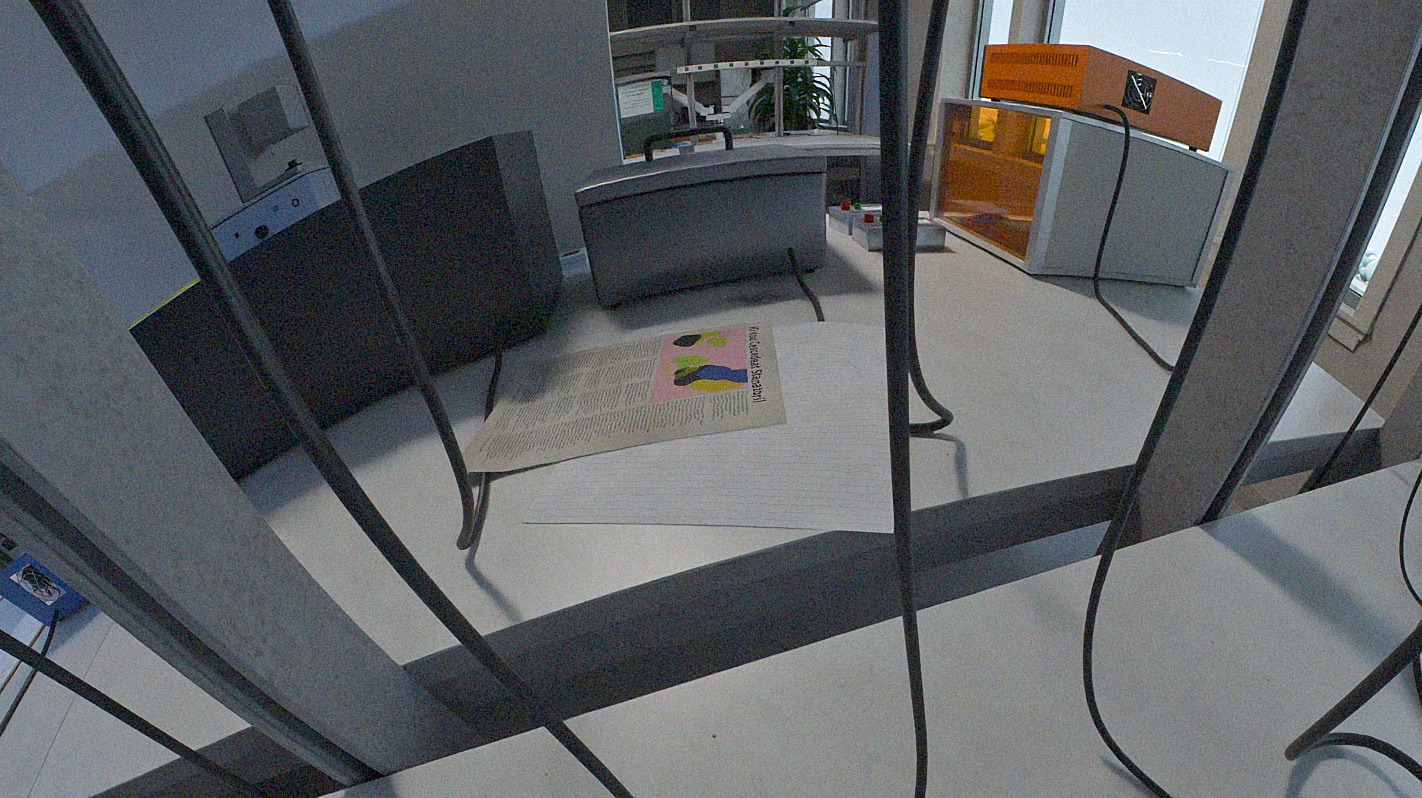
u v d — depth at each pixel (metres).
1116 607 0.293
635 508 0.318
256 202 0.199
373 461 0.356
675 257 0.513
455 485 0.332
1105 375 0.475
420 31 0.287
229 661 0.107
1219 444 0.301
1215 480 0.314
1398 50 0.081
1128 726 0.248
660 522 0.312
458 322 0.416
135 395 0.056
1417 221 0.704
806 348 0.449
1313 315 0.228
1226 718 0.252
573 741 0.114
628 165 0.527
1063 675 0.264
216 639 0.098
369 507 0.058
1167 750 0.240
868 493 0.336
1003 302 0.576
